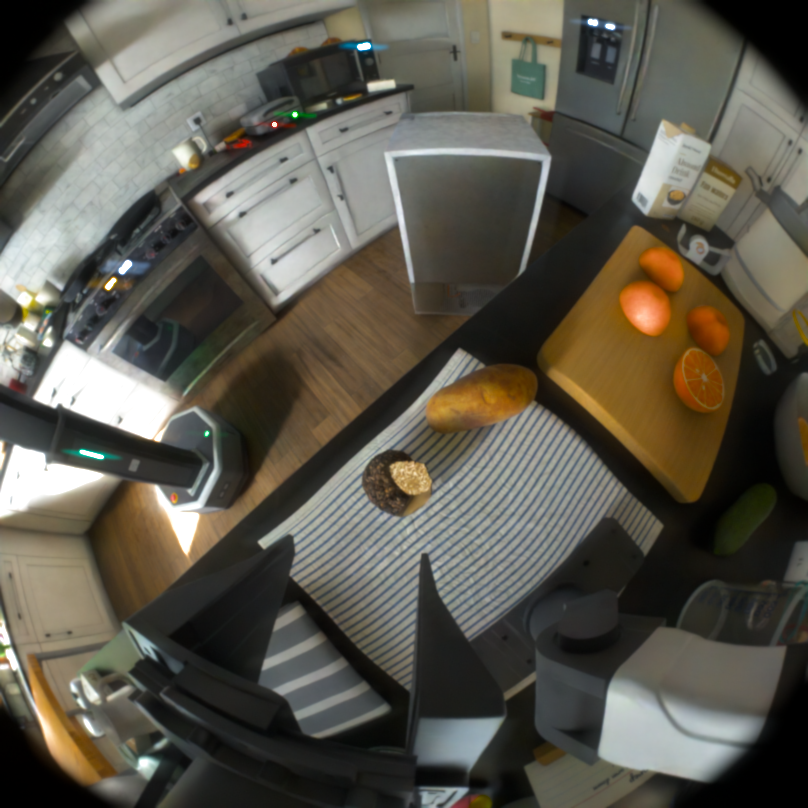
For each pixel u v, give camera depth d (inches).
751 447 7.29
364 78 33.55
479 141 23.82
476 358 11.63
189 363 49.30
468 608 8.25
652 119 24.34
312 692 7.03
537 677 3.82
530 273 12.80
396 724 6.54
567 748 2.10
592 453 9.39
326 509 10.36
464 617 8.14
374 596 8.91
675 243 12.31
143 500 51.74
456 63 48.83
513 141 23.31
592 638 3.47
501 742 5.43
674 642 2.29
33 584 21.67
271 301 56.08
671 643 2.31
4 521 21.62
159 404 50.51
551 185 59.40
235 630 2.87
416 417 11.10
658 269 10.01
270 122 29.78
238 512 47.47
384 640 8.17
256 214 40.02
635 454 8.83
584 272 12.39
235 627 2.89
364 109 35.06
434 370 11.74
